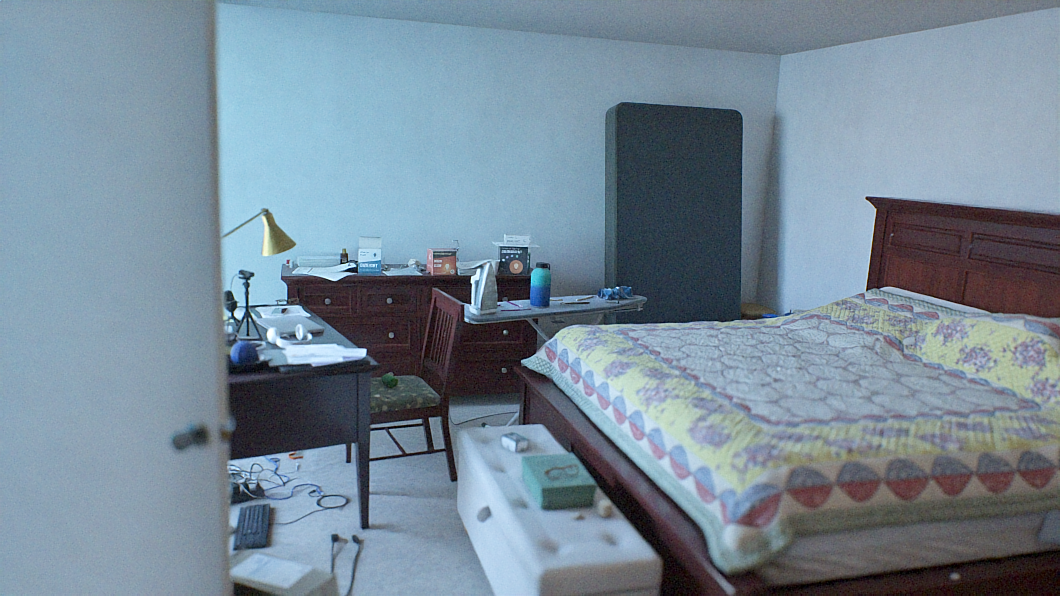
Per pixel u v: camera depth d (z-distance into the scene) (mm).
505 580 2645
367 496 3377
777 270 5760
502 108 5189
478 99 5132
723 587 2104
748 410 2713
